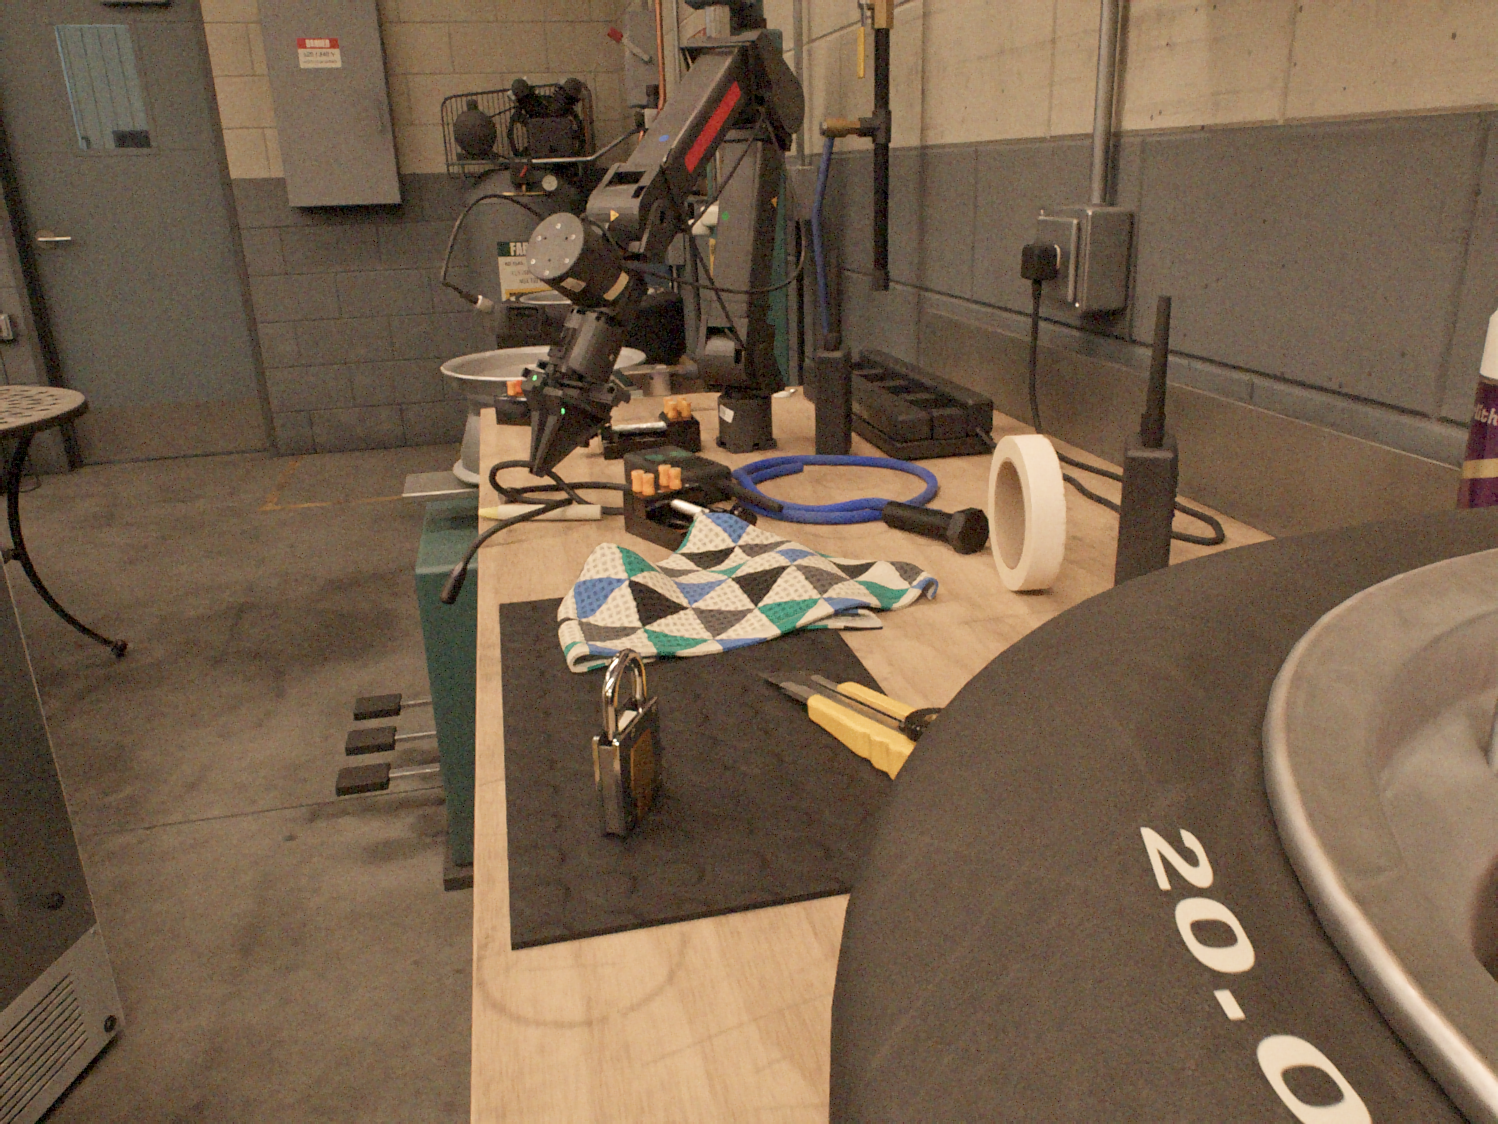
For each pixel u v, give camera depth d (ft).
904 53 5.532
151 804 7.571
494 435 4.498
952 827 0.678
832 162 6.848
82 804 7.596
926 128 5.356
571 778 1.901
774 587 2.571
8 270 15.521
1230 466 3.177
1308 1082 0.440
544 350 7.128
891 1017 0.549
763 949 1.489
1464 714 0.948
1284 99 2.965
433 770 6.707
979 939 0.571
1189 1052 0.457
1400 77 2.587
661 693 2.201
